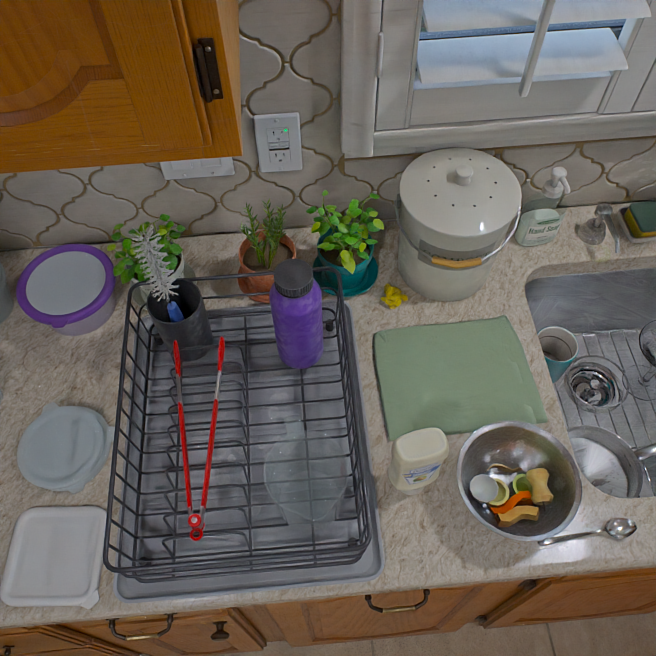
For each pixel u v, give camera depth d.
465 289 1.061
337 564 0.837
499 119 0.974
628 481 1.139
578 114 0.977
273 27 0.842
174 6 0.488
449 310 1.081
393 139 0.984
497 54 0.881
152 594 0.843
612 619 1.656
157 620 1.021
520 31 1.039
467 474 0.902
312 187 1.099
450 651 1.624
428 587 0.870
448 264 0.978
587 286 1.202
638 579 1.068
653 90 0.943
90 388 1.016
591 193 1.172
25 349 1.057
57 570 0.863
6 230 1.128
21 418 0.991
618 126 1.003
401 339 1.038
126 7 0.478
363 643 1.638
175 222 1.148
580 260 1.133
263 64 0.887
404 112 0.938
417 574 0.859
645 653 1.614
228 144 0.622
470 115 0.959
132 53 0.510
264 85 0.920
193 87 0.550
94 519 0.898
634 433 1.224
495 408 0.974
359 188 1.111
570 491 0.857
